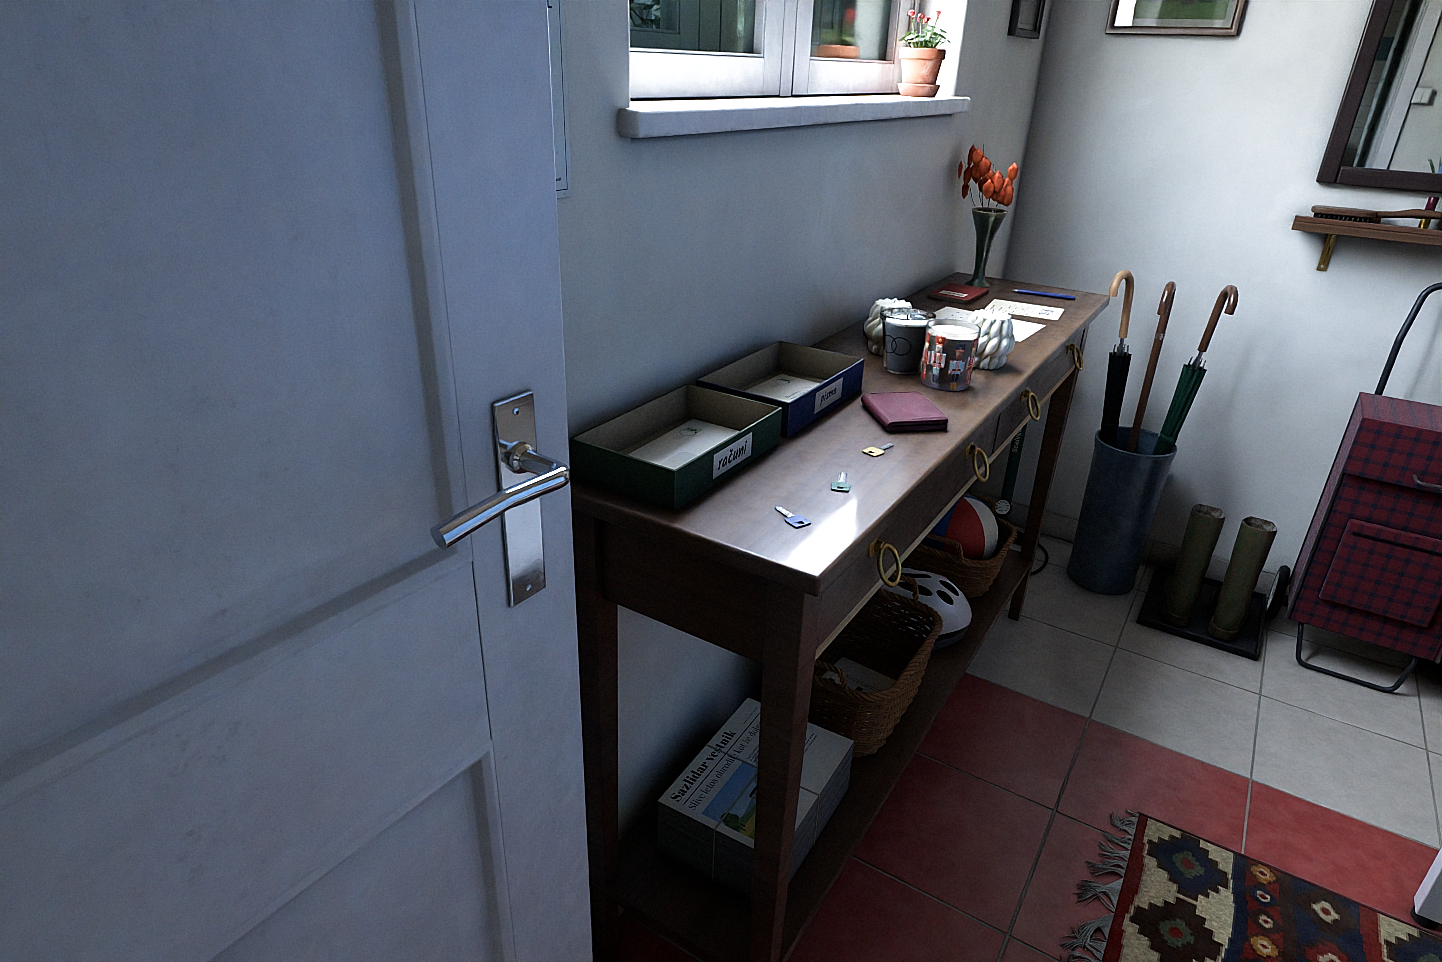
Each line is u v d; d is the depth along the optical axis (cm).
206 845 54.1
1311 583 213.0
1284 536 241.2
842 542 91.4
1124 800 177.4
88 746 46.5
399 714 64.7
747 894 130.9
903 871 159.8
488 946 84.3
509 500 59.4
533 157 60.8
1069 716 200.0
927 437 118.2
